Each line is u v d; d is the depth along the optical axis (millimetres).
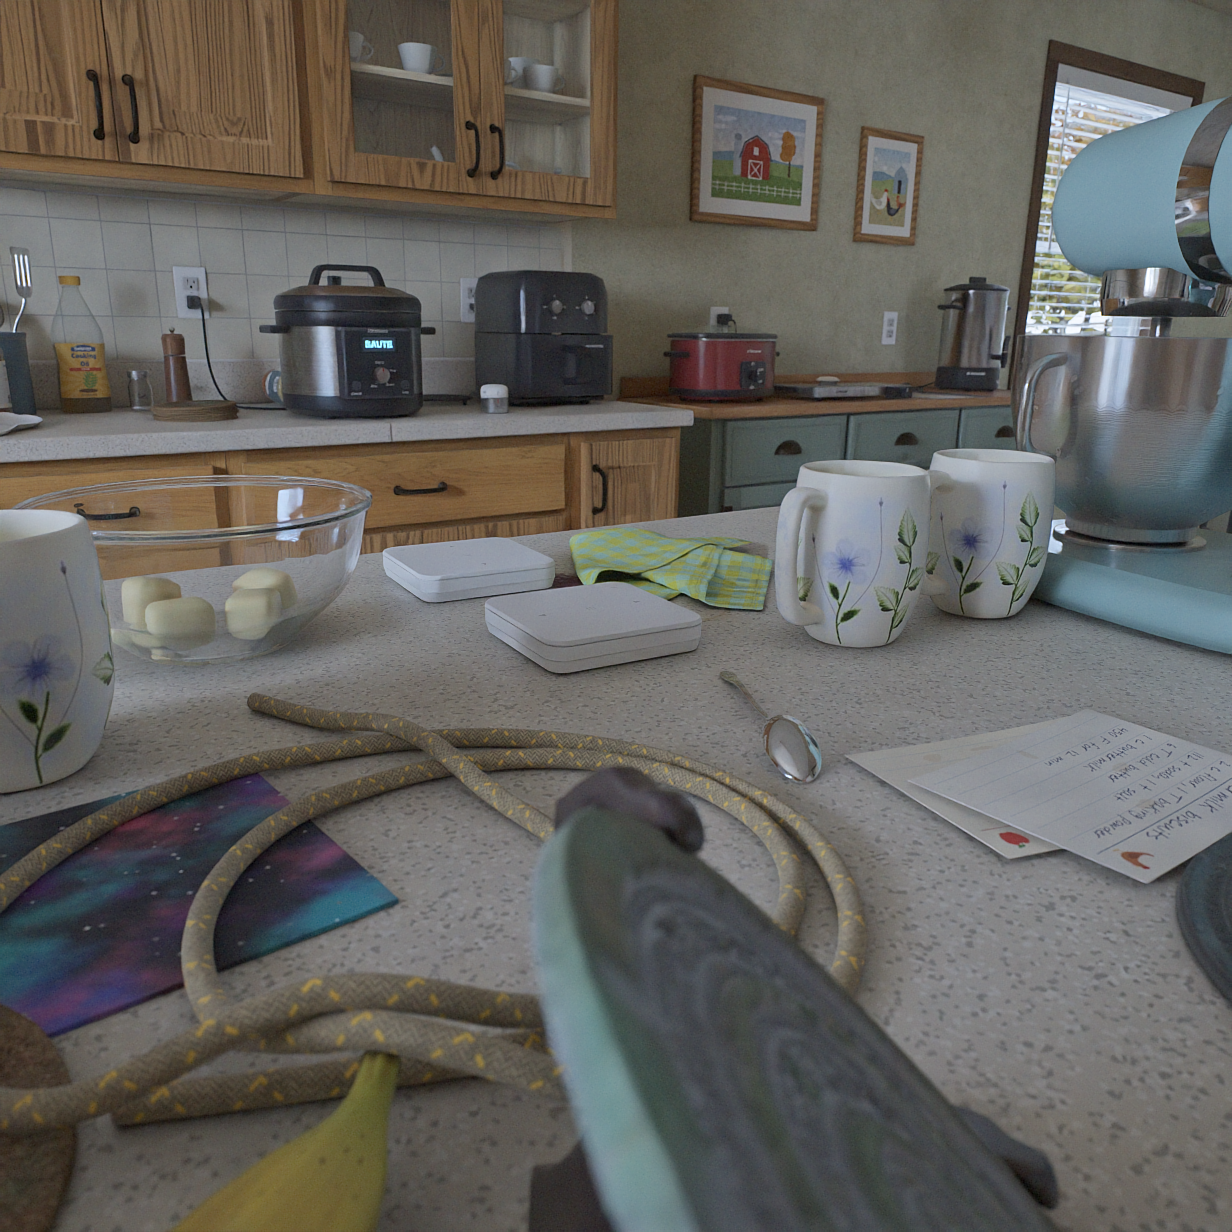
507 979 305
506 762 445
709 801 419
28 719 403
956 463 665
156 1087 226
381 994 239
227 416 2020
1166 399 672
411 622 669
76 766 435
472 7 2199
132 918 330
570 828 128
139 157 1916
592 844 129
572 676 570
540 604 636
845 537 595
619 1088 80
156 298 2271
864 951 311
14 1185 224
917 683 566
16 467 1691
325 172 2130
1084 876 368
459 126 2246
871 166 3371
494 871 366
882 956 319
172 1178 233
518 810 395
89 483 1740
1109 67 3934
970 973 311
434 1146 243
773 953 195
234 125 1998
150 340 2285
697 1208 72
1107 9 3868
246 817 398
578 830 129
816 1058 153
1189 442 679
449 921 335
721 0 2911
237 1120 250
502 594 741
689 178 2995
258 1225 179
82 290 2187
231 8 1944
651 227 2962
